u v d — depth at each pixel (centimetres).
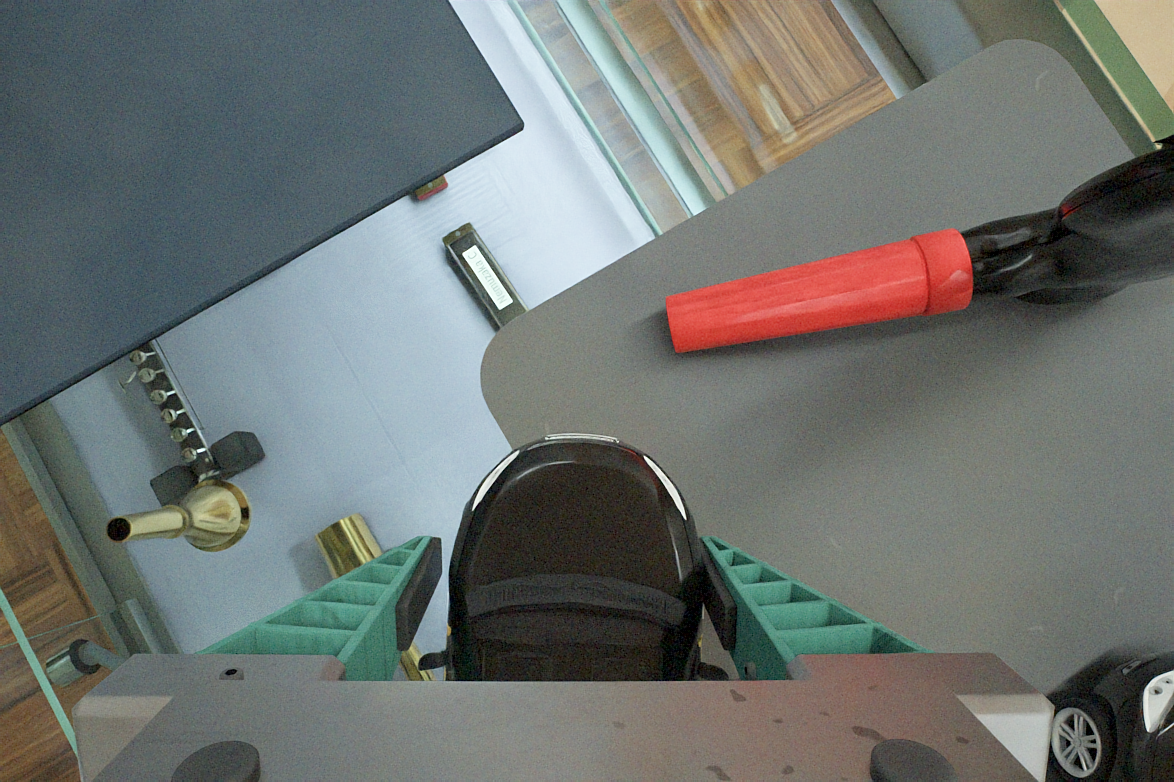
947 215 15.6
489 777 5.2
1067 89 16.0
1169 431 15.2
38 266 15.2
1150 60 80.3
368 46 15.8
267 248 15.3
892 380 15.2
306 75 15.8
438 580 13.9
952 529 14.9
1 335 15.1
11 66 15.7
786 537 14.9
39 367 15.0
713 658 14.6
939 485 15.0
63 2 15.8
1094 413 15.2
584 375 15.1
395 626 11.1
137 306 15.2
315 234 15.4
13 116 15.6
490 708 6.1
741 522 14.9
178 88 15.7
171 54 15.8
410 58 15.8
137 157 15.5
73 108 15.6
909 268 12.9
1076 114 15.9
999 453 15.1
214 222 15.4
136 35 15.8
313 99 15.7
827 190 15.6
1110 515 15.0
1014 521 15.0
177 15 15.8
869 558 14.9
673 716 6.0
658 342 15.2
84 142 15.5
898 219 15.6
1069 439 15.2
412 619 11.5
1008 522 15.0
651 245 15.5
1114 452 15.2
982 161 15.8
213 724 5.8
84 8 15.8
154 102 15.6
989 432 15.2
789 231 15.5
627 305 15.3
